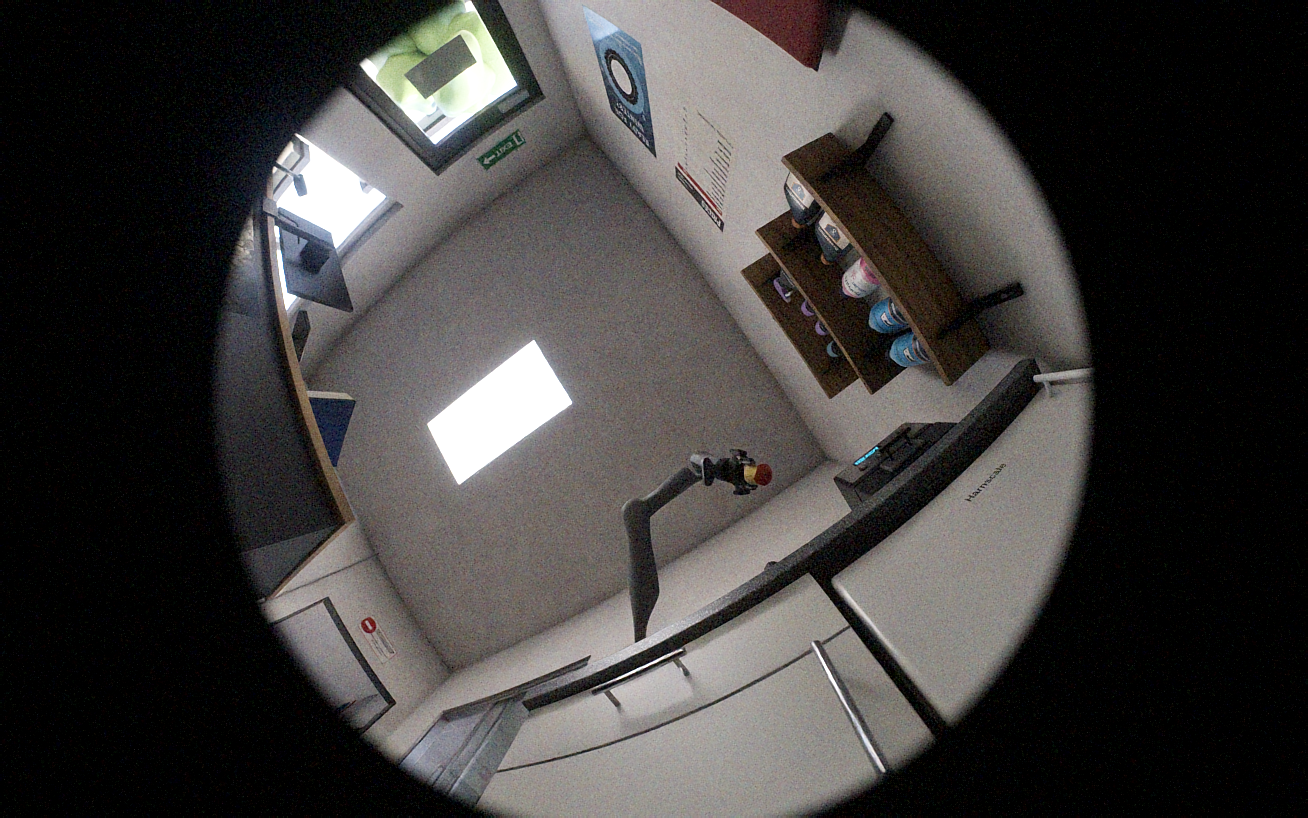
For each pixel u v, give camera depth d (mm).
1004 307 509
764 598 496
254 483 486
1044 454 320
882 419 1257
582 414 2423
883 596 353
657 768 281
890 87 437
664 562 2319
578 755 352
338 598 1982
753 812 182
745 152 998
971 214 469
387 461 2584
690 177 1488
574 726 422
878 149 568
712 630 496
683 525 2318
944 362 591
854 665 279
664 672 456
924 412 967
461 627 2456
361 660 1848
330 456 1002
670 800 231
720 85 845
